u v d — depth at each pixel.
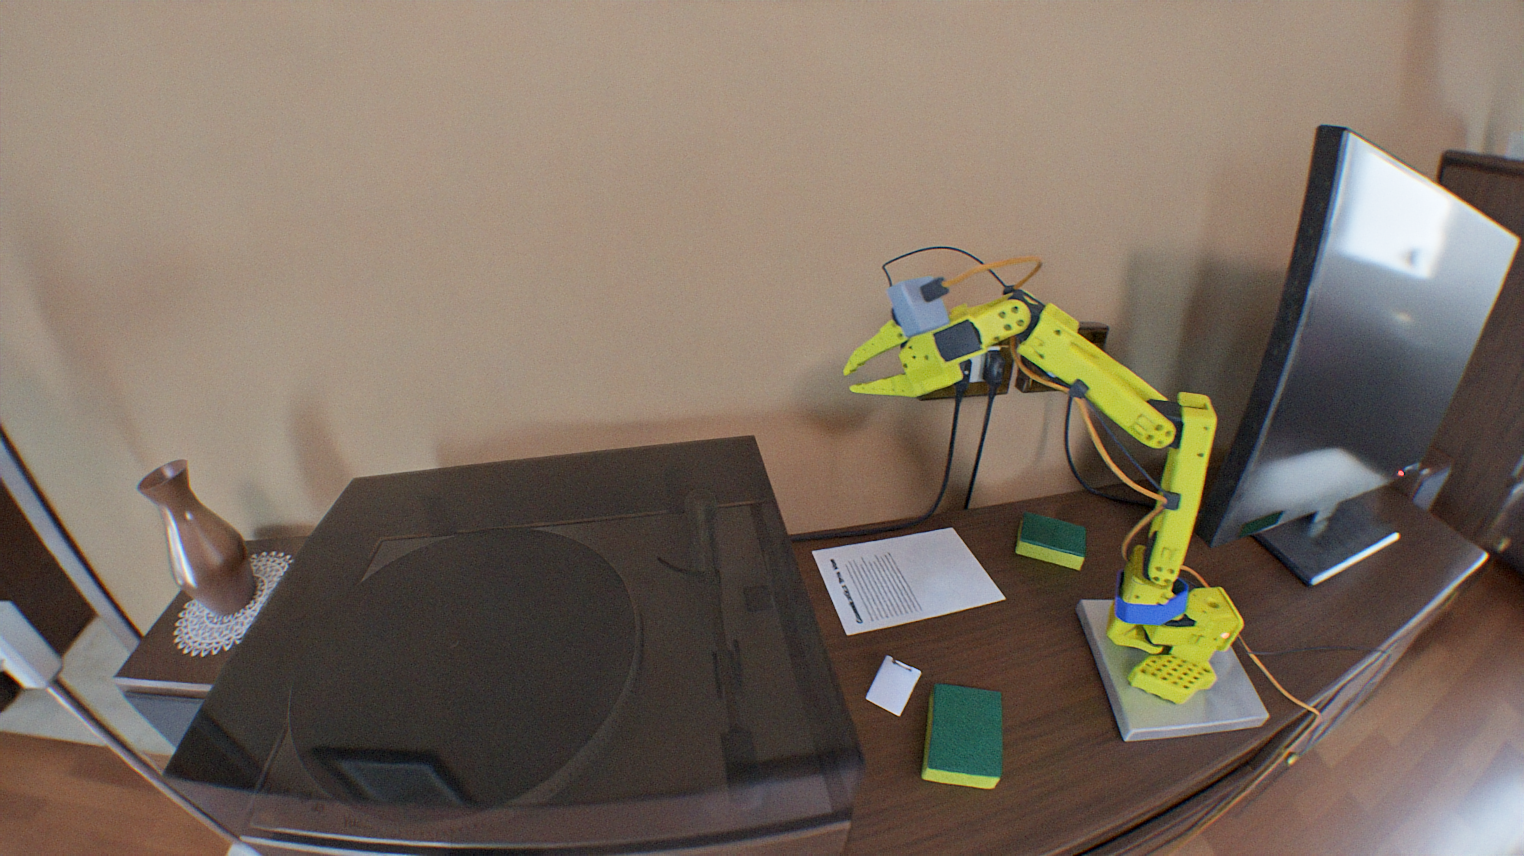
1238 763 0.512
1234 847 0.678
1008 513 0.652
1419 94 0.499
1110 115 0.495
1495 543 0.703
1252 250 0.619
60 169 0.277
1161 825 0.482
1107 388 0.332
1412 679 0.859
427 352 0.504
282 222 0.398
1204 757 0.337
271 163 0.366
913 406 0.649
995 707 0.390
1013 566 0.567
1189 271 0.619
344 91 0.356
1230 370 0.730
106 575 0.523
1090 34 0.443
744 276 0.534
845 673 0.456
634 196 0.474
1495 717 0.677
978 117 0.483
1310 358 0.368
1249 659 0.413
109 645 0.980
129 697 0.308
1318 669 0.382
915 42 0.436
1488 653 0.836
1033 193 0.534
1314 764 0.767
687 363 0.570
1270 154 0.540
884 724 0.409
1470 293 0.390
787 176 0.489
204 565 0.366
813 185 0.498
